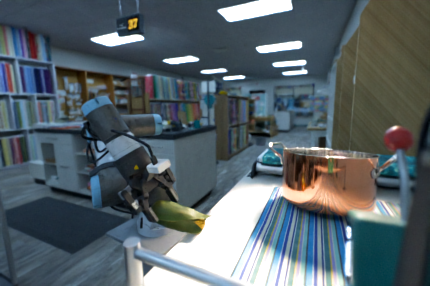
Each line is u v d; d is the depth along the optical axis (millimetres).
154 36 5001
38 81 4639
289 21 4268
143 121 582
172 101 5884
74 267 1578
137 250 282
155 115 611
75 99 5887
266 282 361
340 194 515
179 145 2063
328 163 520
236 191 755
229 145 4710
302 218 563
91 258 1670
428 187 132
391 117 1010
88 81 6194
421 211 138
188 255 433
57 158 2823
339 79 2108
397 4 943
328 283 357
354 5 3643
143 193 474
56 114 5088
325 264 399
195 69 9446
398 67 973
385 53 985
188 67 8945
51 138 2748
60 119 3454
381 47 988
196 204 2533
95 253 1727
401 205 213
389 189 746
